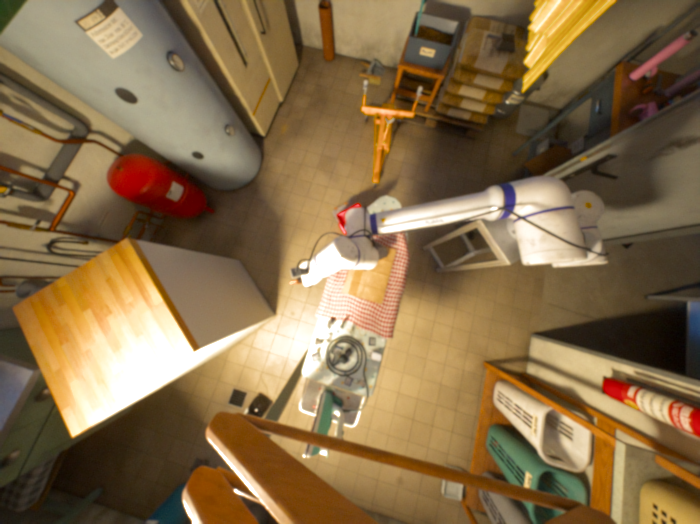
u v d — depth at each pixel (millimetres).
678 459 830
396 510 1503
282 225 1884
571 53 1721
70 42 745
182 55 1024
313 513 118
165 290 898
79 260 1393
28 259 1175
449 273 1822
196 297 1039
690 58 1257
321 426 676
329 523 115
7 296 1141
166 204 1458
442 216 542
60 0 668
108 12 749
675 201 929
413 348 1706
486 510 1370
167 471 1530
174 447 1558
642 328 1757
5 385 907
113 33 786
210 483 161
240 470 137
